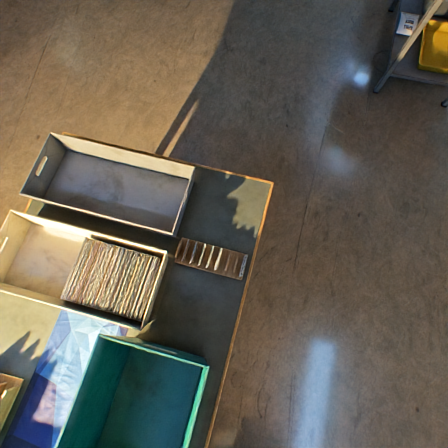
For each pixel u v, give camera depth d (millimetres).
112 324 1131
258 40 2519
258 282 1966
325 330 1884
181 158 2214
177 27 2557
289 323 1895
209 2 2633
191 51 2487
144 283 1092
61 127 2287
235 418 1750
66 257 1197
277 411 1760
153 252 1143
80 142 1231
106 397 994
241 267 1173
